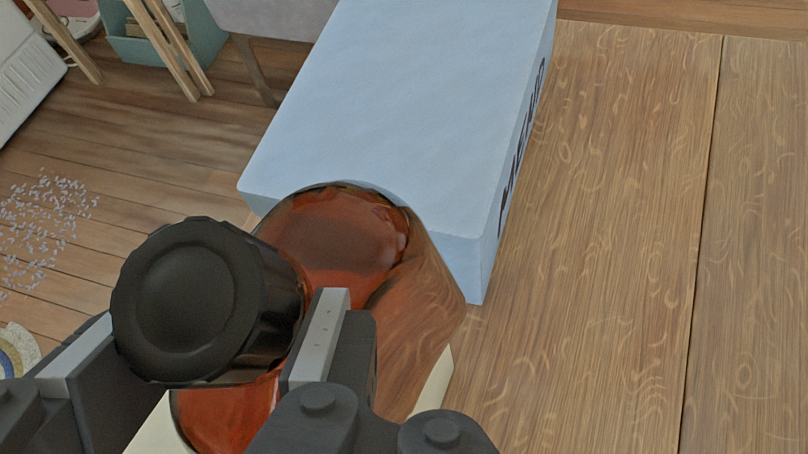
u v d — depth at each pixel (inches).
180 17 71.84
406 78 17.44
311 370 3.61
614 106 21.46
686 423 15.40
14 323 55.69
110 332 4.08
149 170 64.07
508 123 15.92
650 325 16.92
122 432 4.13
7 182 66.30
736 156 19.53
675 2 65.79
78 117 70.50
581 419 15.83
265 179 16.14
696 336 16.56
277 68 70.08
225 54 72.82
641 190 19.38
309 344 3.90
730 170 19.28
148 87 71.72
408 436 2.97
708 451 14.98
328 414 3.14
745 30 61.95
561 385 16.38
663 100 21.26
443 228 14.42
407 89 17.19
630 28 23.47
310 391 3.24
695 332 16.62
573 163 20.37
